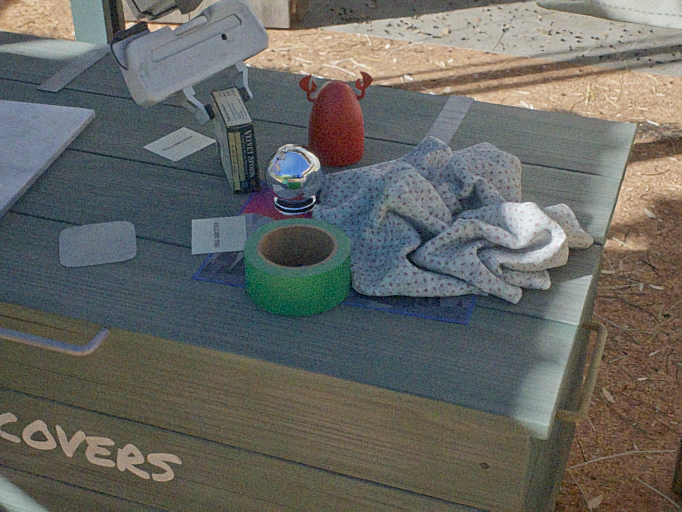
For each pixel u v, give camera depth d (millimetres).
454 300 1117
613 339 2003
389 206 1141
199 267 1169
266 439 1137
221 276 1154
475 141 1404
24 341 1081
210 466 1191
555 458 1415
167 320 1093
